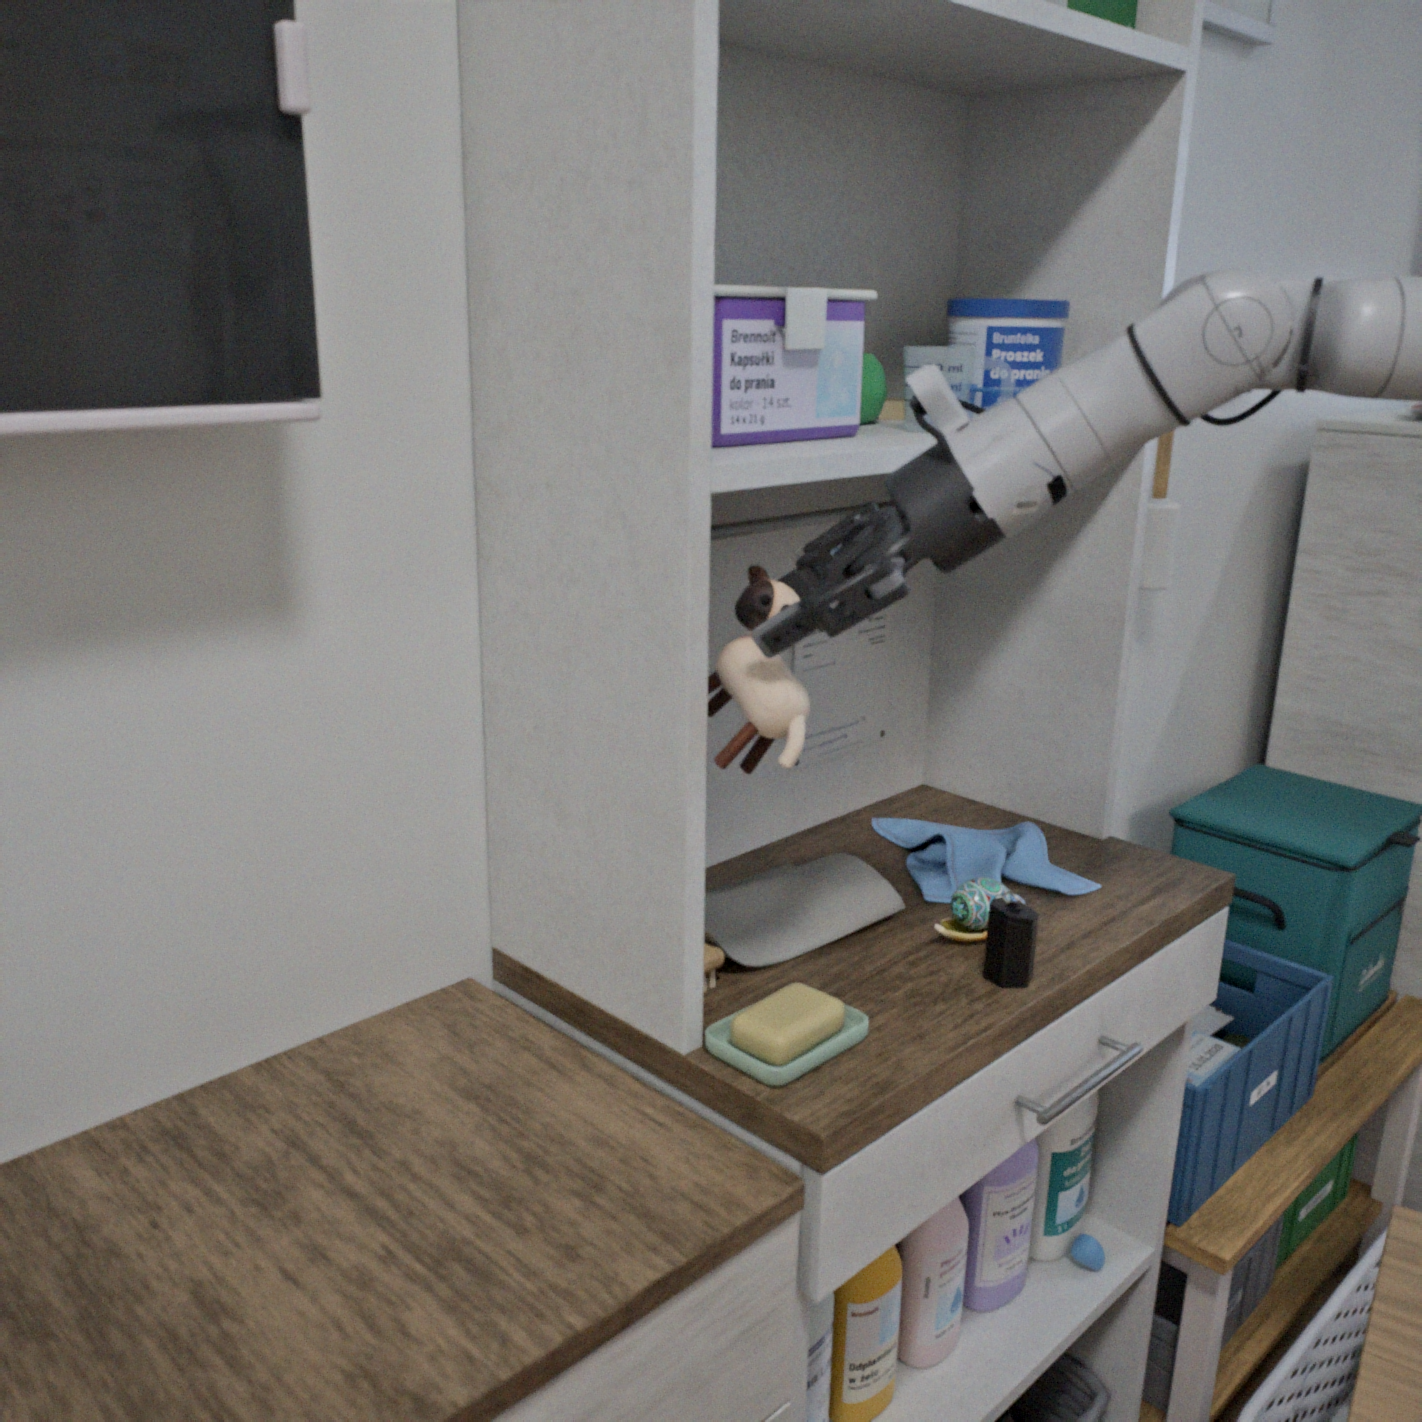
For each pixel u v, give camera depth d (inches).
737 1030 36.10
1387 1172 75.54
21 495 29.67
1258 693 83.63
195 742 33.89
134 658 32.29
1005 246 49.84
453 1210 31.22
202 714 33.85
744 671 34.39
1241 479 74.89
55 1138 33.56
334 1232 30.41
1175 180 44.86
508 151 34.16
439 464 37.22
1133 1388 56.17
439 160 35.16
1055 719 52.38
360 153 33.55
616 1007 38.27
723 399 35.38
